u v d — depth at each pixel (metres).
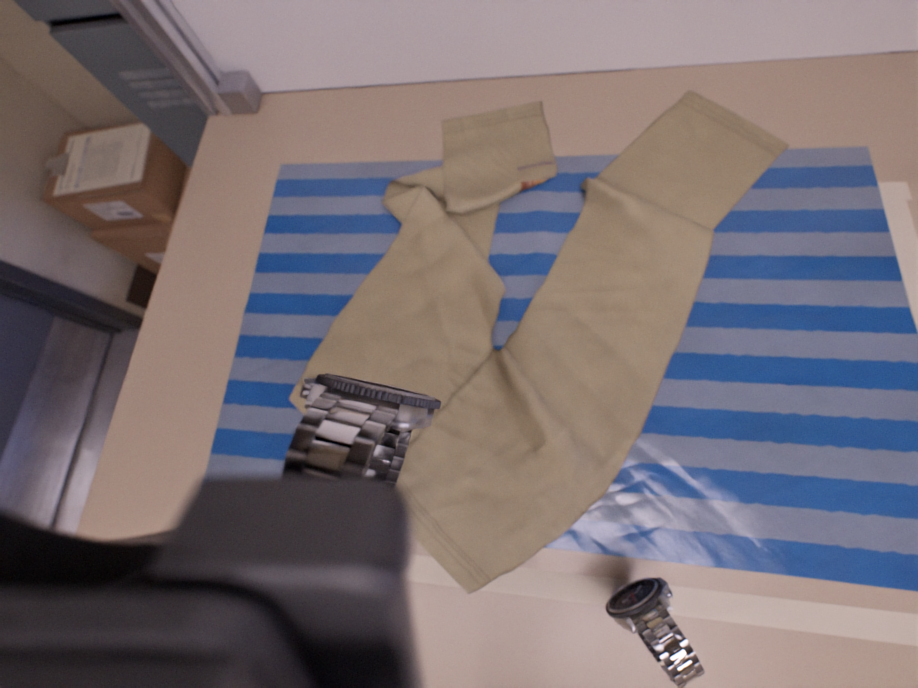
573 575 0.342
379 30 0.471
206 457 0.420
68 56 1.069
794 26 0.430
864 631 0.305
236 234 0.501
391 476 0.175
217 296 0.477
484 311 0.415
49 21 0.593
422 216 0.447
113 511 0.417
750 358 0.373
